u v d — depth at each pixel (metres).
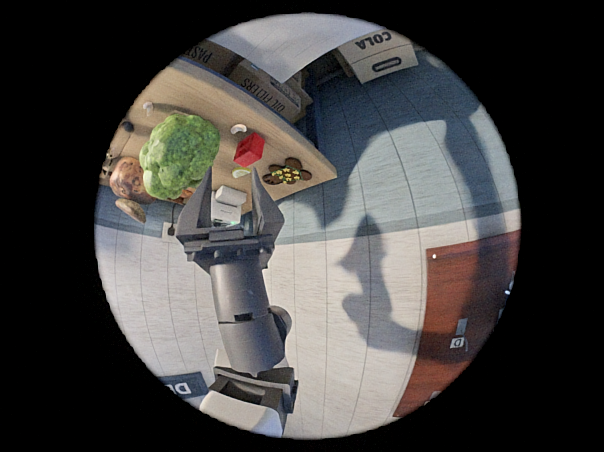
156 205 0.405
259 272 0.132
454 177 0.228
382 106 0.371
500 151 0.110
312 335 0.405
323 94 0.582
